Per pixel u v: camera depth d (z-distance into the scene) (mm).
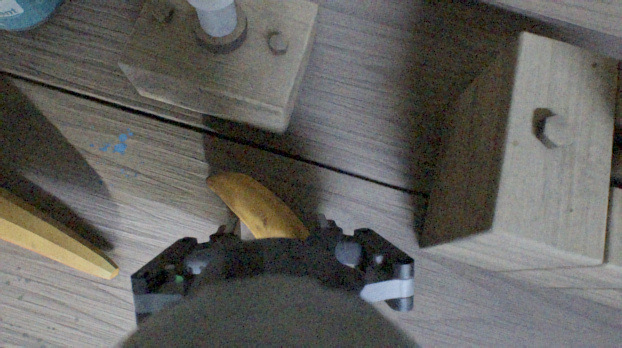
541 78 221
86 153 306
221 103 287
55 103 314
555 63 224
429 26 354
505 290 300
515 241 201
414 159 322
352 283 152
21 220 265
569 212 203
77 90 319
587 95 220
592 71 224
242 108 285
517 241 200
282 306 78
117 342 275
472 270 302
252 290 88
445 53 348
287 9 291
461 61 347
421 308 293
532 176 206
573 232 200
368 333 74
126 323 278
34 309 276
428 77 341
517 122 213
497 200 202
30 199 295
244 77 275
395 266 194
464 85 341
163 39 279
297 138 320
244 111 290
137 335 80
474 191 230
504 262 256
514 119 214
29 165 301
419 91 337
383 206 310
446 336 289
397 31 350
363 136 324
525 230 199
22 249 286
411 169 319
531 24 362
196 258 235
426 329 290
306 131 322
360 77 337
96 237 291
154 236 294
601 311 301
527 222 200
